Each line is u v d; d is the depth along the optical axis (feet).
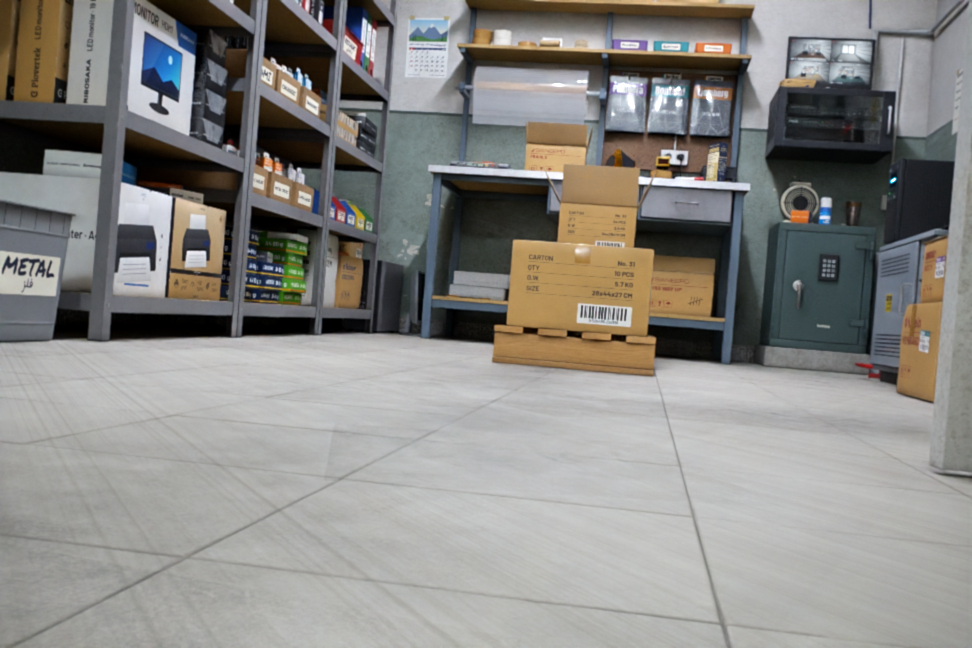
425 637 1.539
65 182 8.695
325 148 14.010
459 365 9.260
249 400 4.764
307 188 13.574
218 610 1.588
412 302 17.264
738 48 17.897
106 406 4.073
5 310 7.329
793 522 2.744
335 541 2.105
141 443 3.203
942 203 13.041
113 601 1.591
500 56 18.188
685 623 1.724
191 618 1.539
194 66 10.513
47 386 4.647
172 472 2.739
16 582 1.649
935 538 2.677
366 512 2.425
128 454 2.974
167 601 1.613
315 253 14.030
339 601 1.688
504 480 3.050
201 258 10.527
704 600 1.876
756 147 17.847
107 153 8.426
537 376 8.542
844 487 3.480
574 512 2.640
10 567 1.732
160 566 1.814
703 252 17.986
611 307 10.236
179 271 10.065
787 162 17.766
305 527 2.212
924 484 3.720
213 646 1.425
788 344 16.363
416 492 2.744
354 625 1.569
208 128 10.680
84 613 1.522
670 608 1.804
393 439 3.751
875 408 7.916
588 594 1.853
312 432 3.804
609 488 3.059
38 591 1.611
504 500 2.731
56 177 8.706
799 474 3.720
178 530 2.088
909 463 4.354
